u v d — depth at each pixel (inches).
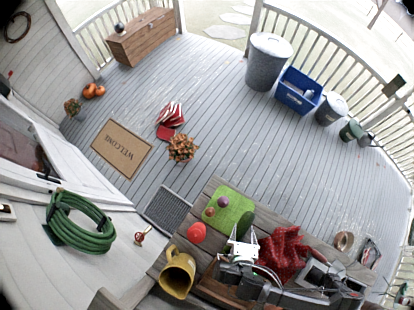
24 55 28.17
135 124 67.79
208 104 70.81
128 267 22.94
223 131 67.18
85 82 70.50
